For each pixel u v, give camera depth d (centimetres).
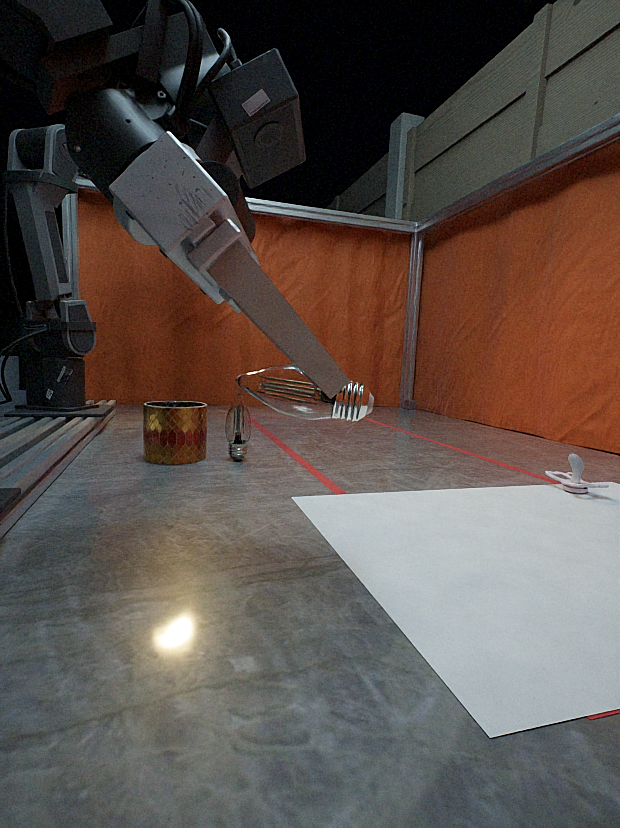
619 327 78.2
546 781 15.7
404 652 22.0
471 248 114.9
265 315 25.8
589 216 82.8
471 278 114.7
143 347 118.8
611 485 55.8
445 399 123.9
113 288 116.0
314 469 57.3
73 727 17.0
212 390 126.7
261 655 21.4
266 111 26.3
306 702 18.6
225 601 25.8
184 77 26.7
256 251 124.1
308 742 16.7
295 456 64.4
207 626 23.4
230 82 26.4
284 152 30.4
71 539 33.4
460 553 33.7
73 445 59.2
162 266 118.3
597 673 21.2
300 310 130.7
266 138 28.1
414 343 137.8
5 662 20.3
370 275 134.8
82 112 27.3
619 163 78.2
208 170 27.0
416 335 137.6
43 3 24.4
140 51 27.7
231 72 26.4
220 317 124.1
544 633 24.1
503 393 103.4
